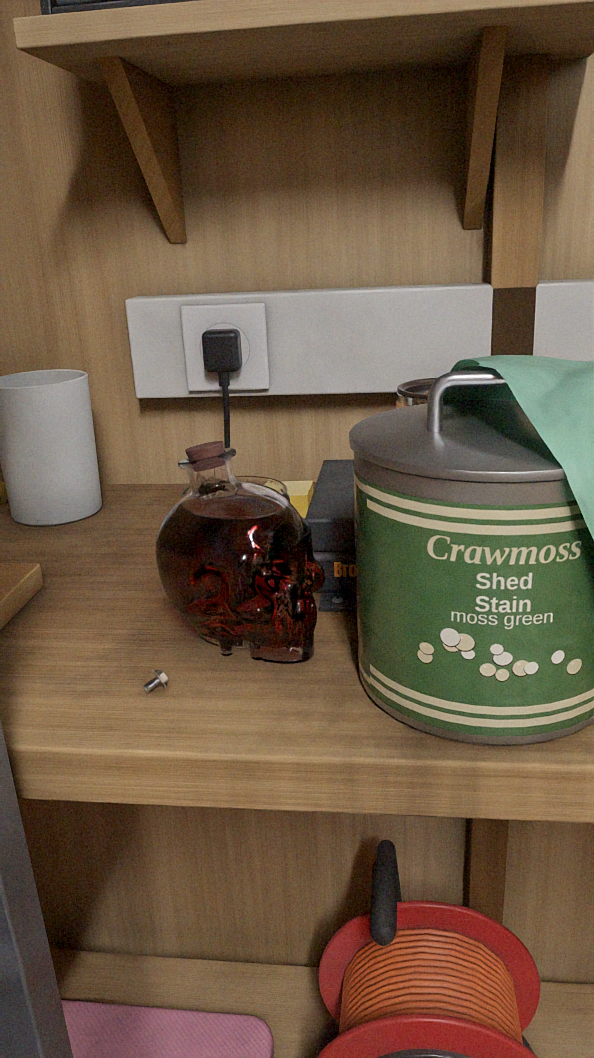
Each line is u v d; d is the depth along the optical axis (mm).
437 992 762
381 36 590
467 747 405
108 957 1100
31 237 823
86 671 494
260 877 1089
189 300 789
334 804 412
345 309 774
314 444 866
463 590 377
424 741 412
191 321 787
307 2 538
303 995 1032
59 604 586
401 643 408
